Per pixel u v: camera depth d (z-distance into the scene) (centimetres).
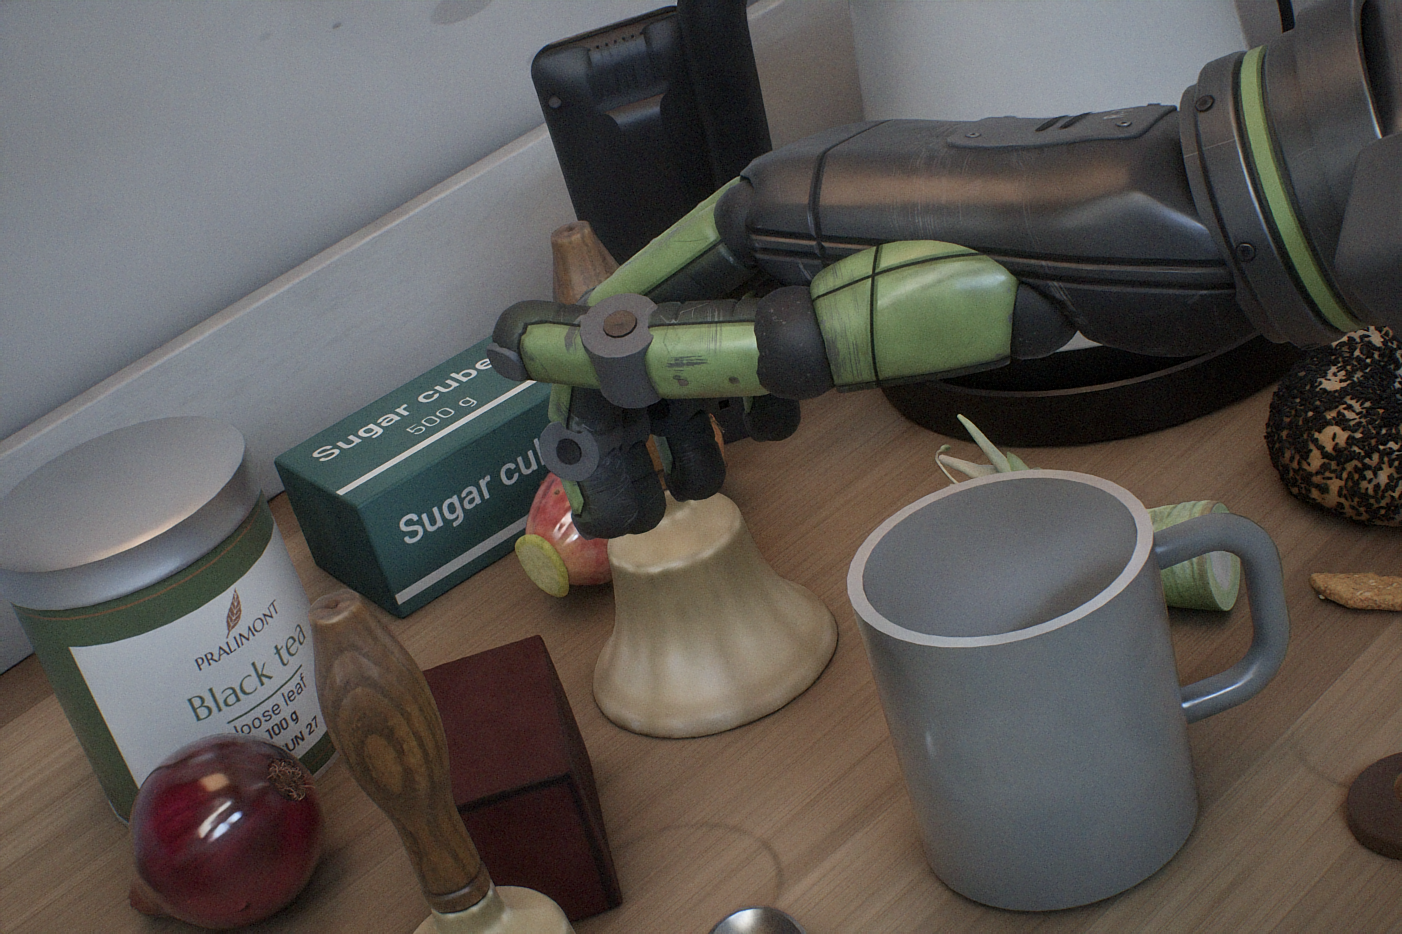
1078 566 60.4
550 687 64.6
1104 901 58.0
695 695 69.5
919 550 60.1
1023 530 60.5
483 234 96.2
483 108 97.0
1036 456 78.4
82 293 86.1
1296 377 71.8
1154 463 75.9
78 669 69.4
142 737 70.3
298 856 64.9
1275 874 57.0
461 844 53.0
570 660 75.2
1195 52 74.5
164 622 68.4
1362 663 63.5
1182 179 41.2
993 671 53.9
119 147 85.8
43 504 71.0
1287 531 70.2
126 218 86.7
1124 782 56.1
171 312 88.9
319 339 91.7
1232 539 57.6
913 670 55.0
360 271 92.4
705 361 43.5
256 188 90.3
